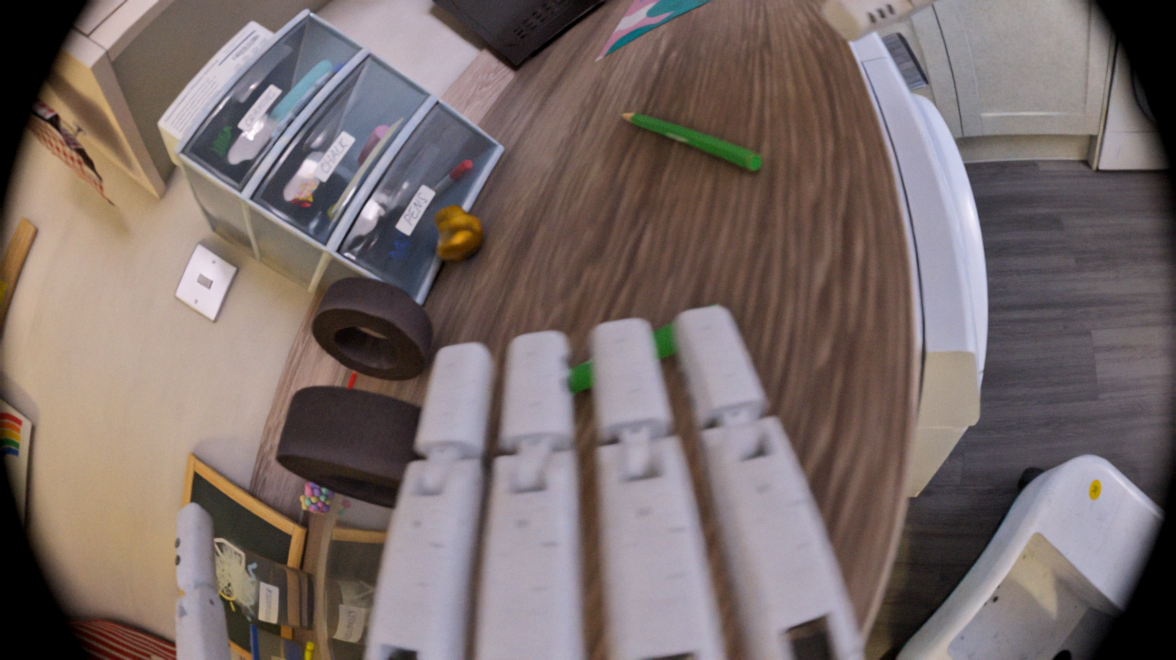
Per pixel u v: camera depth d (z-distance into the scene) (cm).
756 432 6.8
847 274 9.0
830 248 9.6
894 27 50.5
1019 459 42.9
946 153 24.0
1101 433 23.1
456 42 62.2
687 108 17.9
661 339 11.5
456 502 6.5
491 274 24.6
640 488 6.2
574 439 13.3
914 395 6.6
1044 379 43.0
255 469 37.6
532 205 25.2
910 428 6.4
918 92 62.4
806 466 7.8
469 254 27.9
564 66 42.0
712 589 7.8
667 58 22.8
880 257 8.4
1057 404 37.9
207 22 15.2
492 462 15.9
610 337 8.9
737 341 8.4
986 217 65.8
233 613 26.4
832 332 8.7
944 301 11.6
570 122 28.6
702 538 8.7
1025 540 20.4
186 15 10.9
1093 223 31.7
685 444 10.3
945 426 18.0
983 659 19.0
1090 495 12.9
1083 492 14.3
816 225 10.2
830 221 9.9
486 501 15.0
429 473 7.2
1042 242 49.0
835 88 11.5
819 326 9.0
